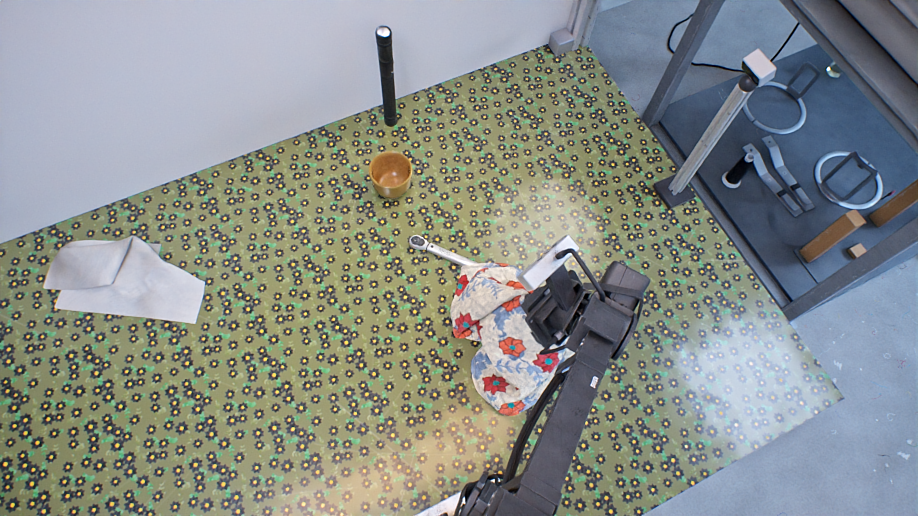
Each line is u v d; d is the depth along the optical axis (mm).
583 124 1309
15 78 881
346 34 1095
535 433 1051
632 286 845
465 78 1341
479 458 1030
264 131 1209
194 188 1203
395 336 1106
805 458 1785
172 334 1088
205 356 1075
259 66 1066
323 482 1004
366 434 1037
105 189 1144
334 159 1245
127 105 1009
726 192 1873
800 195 1871
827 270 1782
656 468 1038
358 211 1201
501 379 1072
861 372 1895
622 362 1108
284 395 1055
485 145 1276
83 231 1156
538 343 973
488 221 1206
